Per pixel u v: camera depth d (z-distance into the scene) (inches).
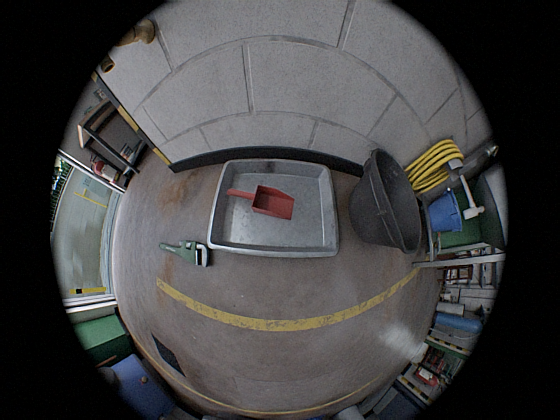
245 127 10.14
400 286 10.64
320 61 2.48
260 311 10.54
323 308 10.77
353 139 9.77
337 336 9.14
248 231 13.01
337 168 15.73
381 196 6.34
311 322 10.16
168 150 9.59
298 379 5.87
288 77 4.52
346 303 10.83
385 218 6.65
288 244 12.82
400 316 8.01
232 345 8.34
